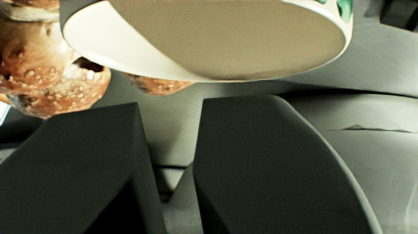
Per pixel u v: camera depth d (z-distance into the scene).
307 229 0.128
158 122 0.801
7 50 0.426
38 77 0.435
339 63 0.633
